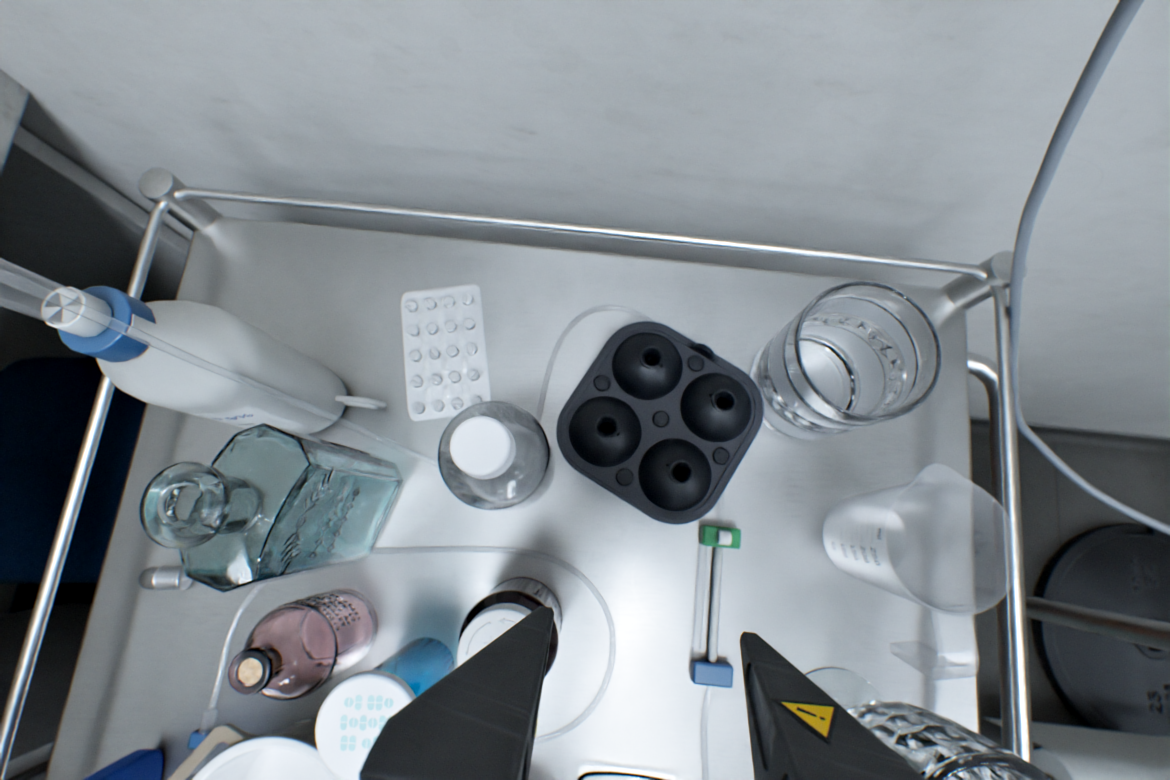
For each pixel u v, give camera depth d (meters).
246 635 0.387
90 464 0.370
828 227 0.536
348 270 0.443
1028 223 0.313
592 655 0.386
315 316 0.435
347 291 0.439
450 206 0.573
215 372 0.281
